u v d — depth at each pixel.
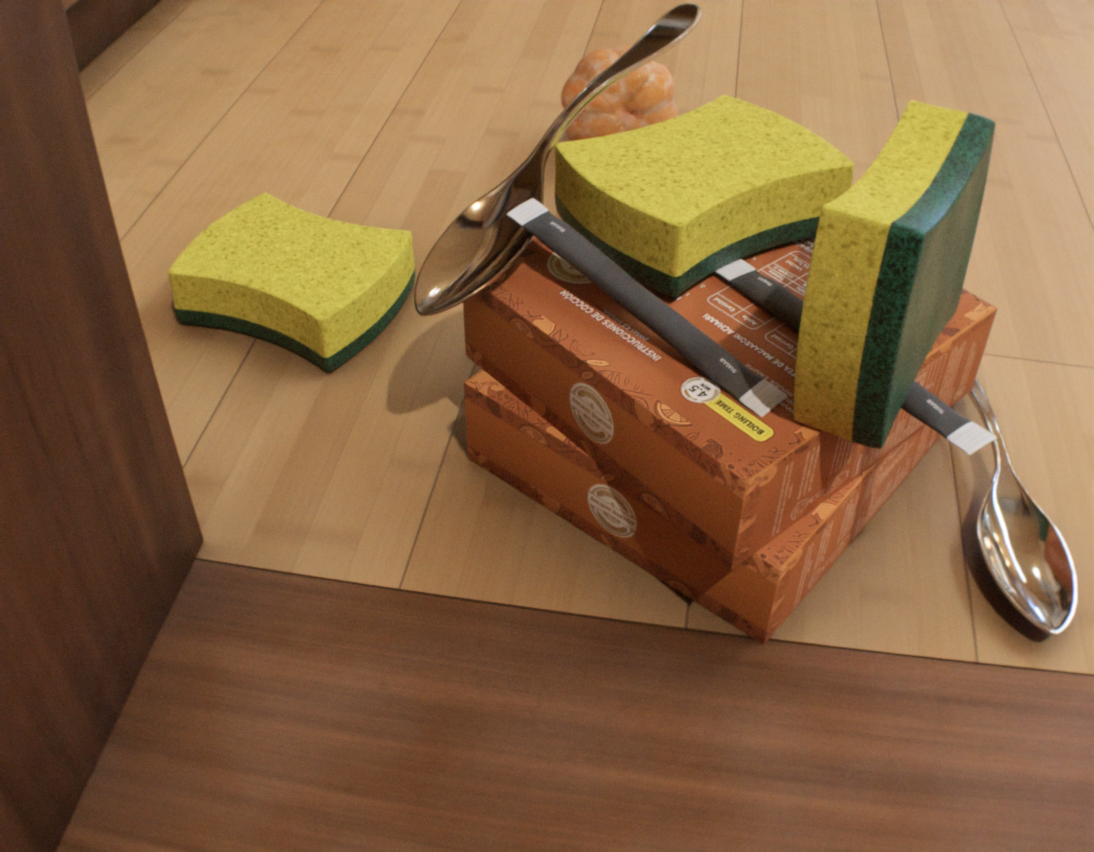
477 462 0.412
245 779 0.314
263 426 0.426
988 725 0.333
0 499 0.254
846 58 0.691
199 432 0.422
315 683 0.340
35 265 0.258
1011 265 0.521
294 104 0.626
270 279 0.450
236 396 0.438
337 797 0.311
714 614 0.364
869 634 0.359
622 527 0.373
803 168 0.375
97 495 0.302
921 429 0.397
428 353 0.461
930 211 0.287
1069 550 0.387
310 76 0.654
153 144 0.592
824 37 0.714
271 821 0.305
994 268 0.518
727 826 0.308
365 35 0.700
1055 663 0.350
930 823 0.308
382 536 0.386
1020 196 0.570
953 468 0.417
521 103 0.630
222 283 0.451
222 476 0.405
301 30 0.706
